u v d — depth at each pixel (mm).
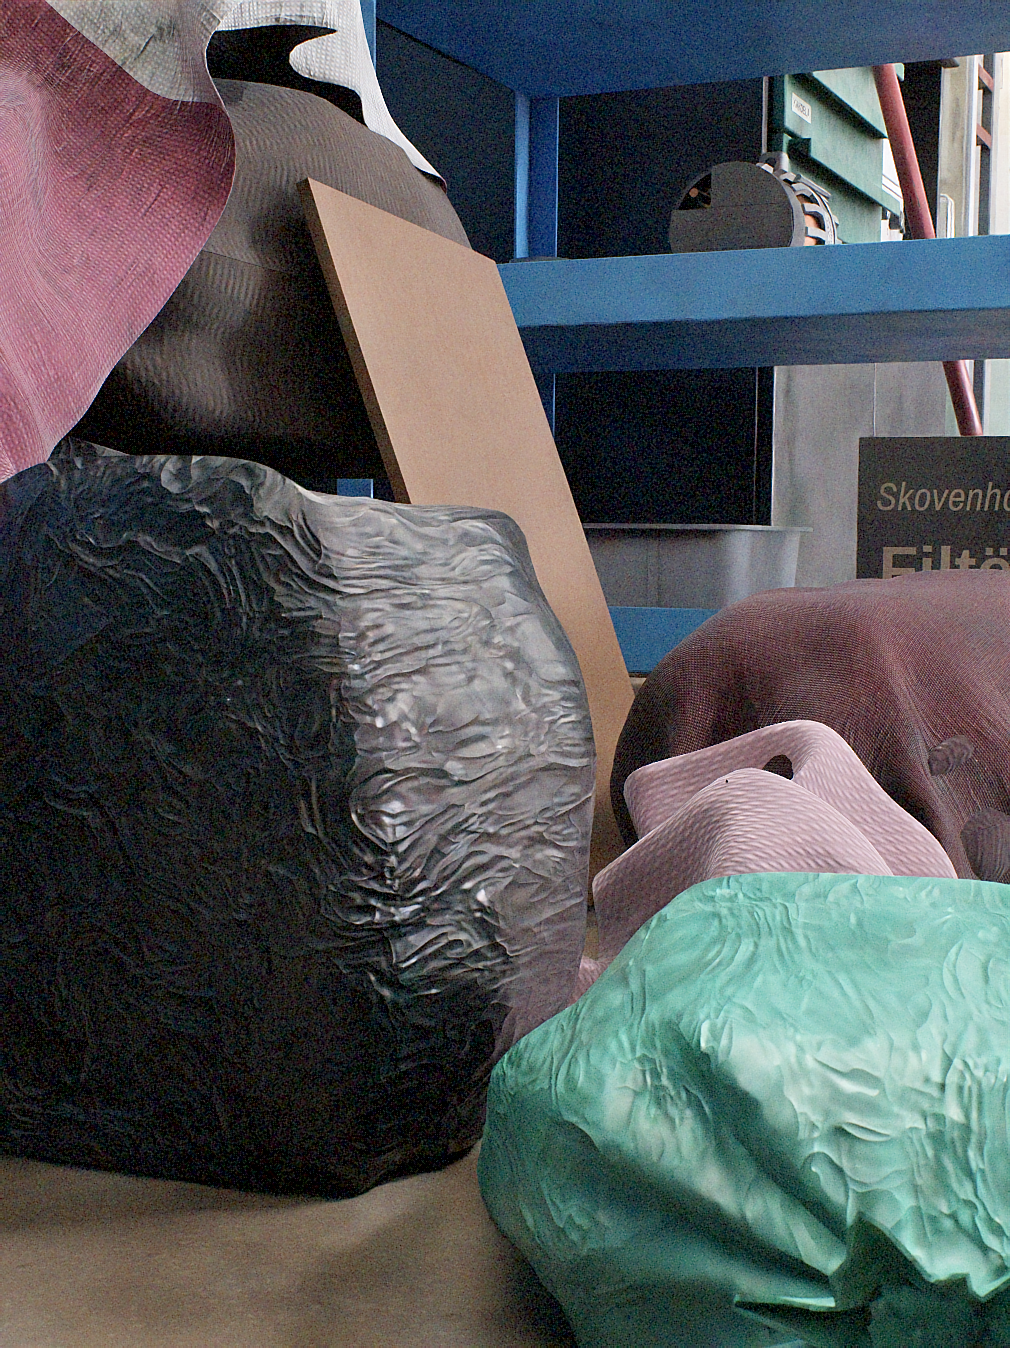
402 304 1181
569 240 2020
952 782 987
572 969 722
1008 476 1446
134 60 1034
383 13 1652
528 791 693
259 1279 565
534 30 1701
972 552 1459
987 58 5416
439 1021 645
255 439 1139
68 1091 660
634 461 2003
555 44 1748
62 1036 658
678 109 1960
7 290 859
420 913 634
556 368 1926
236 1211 621
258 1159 636
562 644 771
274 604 621
